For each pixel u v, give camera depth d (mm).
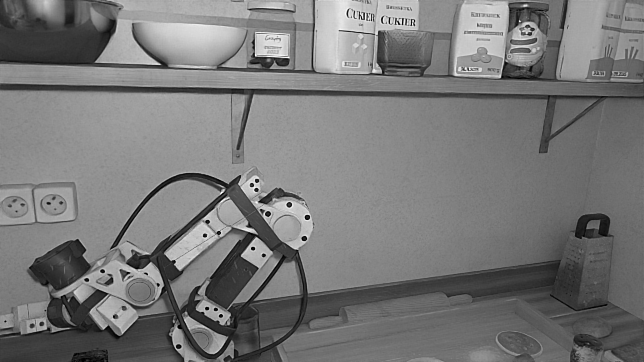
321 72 760
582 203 1262
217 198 667
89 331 882
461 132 1072
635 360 922
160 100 837
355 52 744
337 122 963
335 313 1061
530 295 1220
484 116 1082
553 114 1142
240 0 834
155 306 930
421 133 1037
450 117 1052
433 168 1071
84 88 792
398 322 982
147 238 891
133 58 805
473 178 1117
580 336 857
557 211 1238
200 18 825
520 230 1210
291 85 666
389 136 1012
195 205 906
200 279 948
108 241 868
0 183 785
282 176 952
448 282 1151
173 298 645
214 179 704
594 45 901
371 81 706
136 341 919
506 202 1170
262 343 966
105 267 670
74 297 712
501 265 1219
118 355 908
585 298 1153
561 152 1190
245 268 707
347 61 736
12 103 762
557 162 1194
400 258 1104
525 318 1059
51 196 796
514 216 1191
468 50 837
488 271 1190
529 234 1225
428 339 973
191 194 898
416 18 854
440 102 1033
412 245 1106
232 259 737
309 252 1017
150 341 929
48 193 782
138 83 599
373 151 1008
